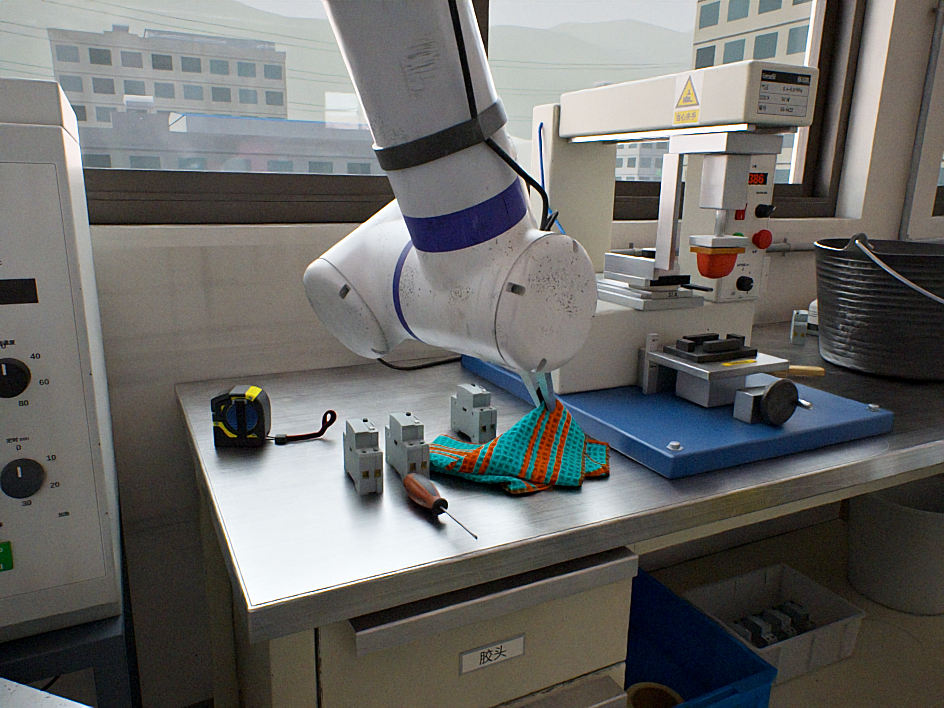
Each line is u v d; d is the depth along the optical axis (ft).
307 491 2.523
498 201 1.522
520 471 2.575
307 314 4.125
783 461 2.882
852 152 6.142
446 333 1.692
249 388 2.938
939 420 3.433
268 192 4.131
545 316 1.574
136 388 3.798
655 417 3.086
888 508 5.075
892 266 3.937
